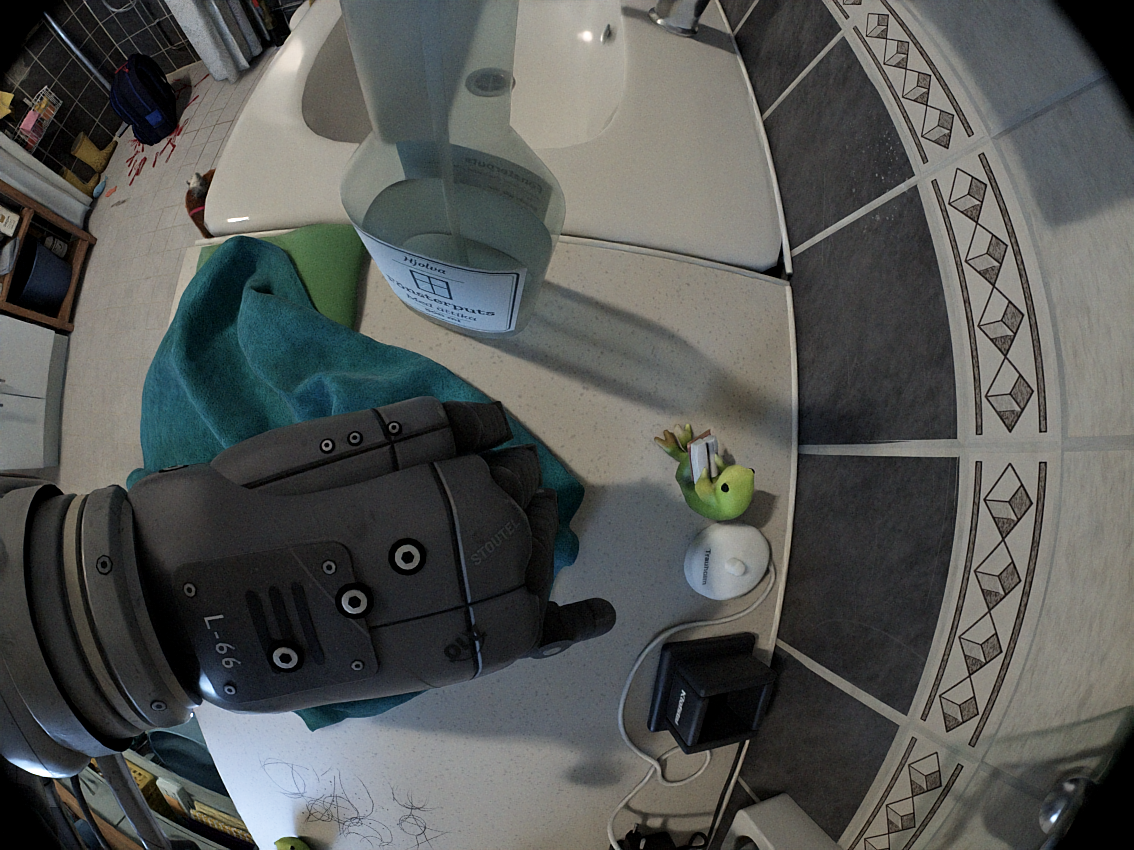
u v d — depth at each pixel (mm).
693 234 252
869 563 184
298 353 192
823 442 237
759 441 256
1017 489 96
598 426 238
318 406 190
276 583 63
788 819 159
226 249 180
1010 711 65
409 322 223
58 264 652
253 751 184
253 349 181
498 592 89
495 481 96
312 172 212
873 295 190
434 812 205
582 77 372
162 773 465
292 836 178
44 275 580
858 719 157
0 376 417
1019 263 89
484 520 87
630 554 238
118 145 822
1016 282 93
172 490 60
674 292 250
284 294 196
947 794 73
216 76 872
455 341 227
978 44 57
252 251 191
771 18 217
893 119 142
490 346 230
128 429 867
